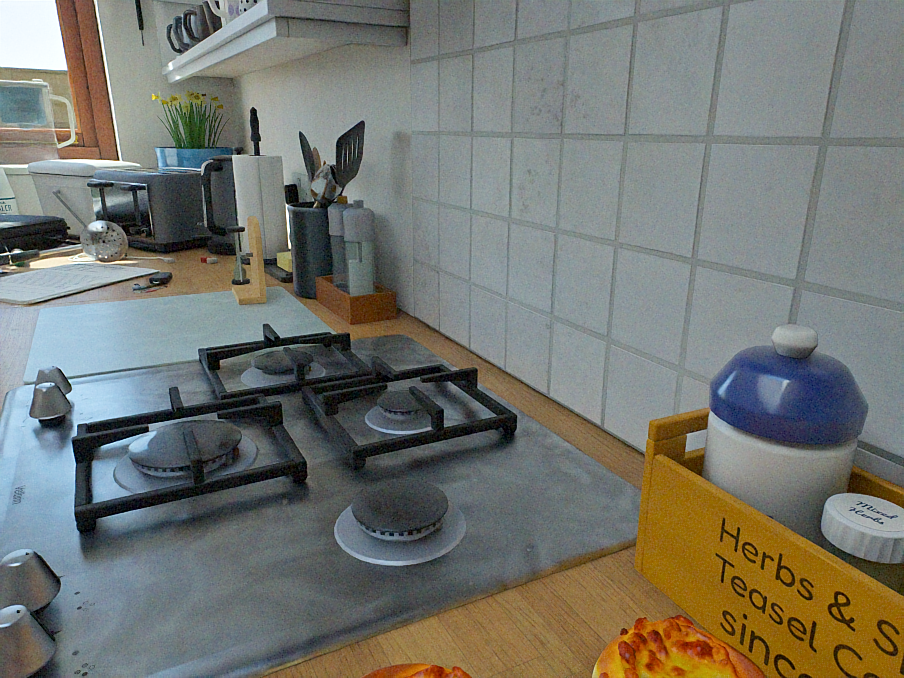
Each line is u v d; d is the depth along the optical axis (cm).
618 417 68.7
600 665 36.6
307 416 73.2
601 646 41.9
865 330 45.0
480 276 90.3
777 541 37.5
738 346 54.2
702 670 36.2
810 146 46.7
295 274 125.0
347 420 72.2
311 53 140.5
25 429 69.9
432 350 96.6
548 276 76.2
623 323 66.0
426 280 106.1
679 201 57.6
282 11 91.9
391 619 43.3
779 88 48.1
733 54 51.1
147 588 46.2
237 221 163.3
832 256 46.3
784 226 49.2
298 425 71.0
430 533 51.8
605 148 65.0
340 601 44.9
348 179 115.6
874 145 43.0
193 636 41.9
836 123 44.9
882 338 44.1
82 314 111.2
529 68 74.2
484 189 86.3
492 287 87.8
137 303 118.2
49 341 97.5
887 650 32.8
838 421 38.1
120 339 98.6
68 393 77.1
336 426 66.1
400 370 81.3
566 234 72.3
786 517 40.3
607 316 68.0
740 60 50.6
